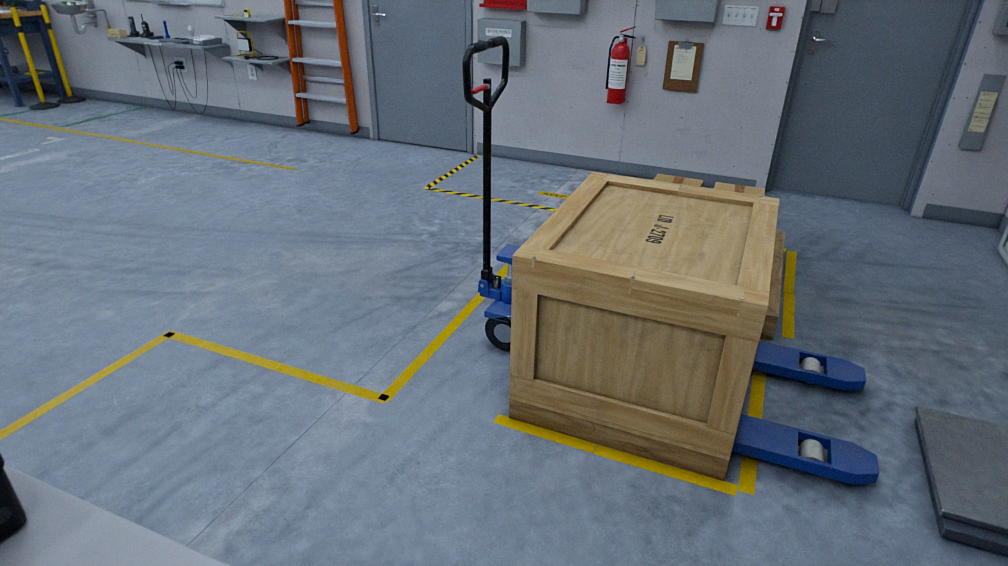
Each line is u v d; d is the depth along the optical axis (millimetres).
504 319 2526
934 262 3517
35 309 2907
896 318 2972
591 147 4772
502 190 4422
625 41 4345
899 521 1913
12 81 6221
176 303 2977
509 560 1768
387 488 1993
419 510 1918
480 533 1847
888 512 1943
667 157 4581
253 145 5280
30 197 4146
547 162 4961
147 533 868
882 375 2570
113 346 2656
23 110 6193
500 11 4595
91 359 2572
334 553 1778
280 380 2471
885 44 3909
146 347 2653
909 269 3434
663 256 2041
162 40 5548
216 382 2453
